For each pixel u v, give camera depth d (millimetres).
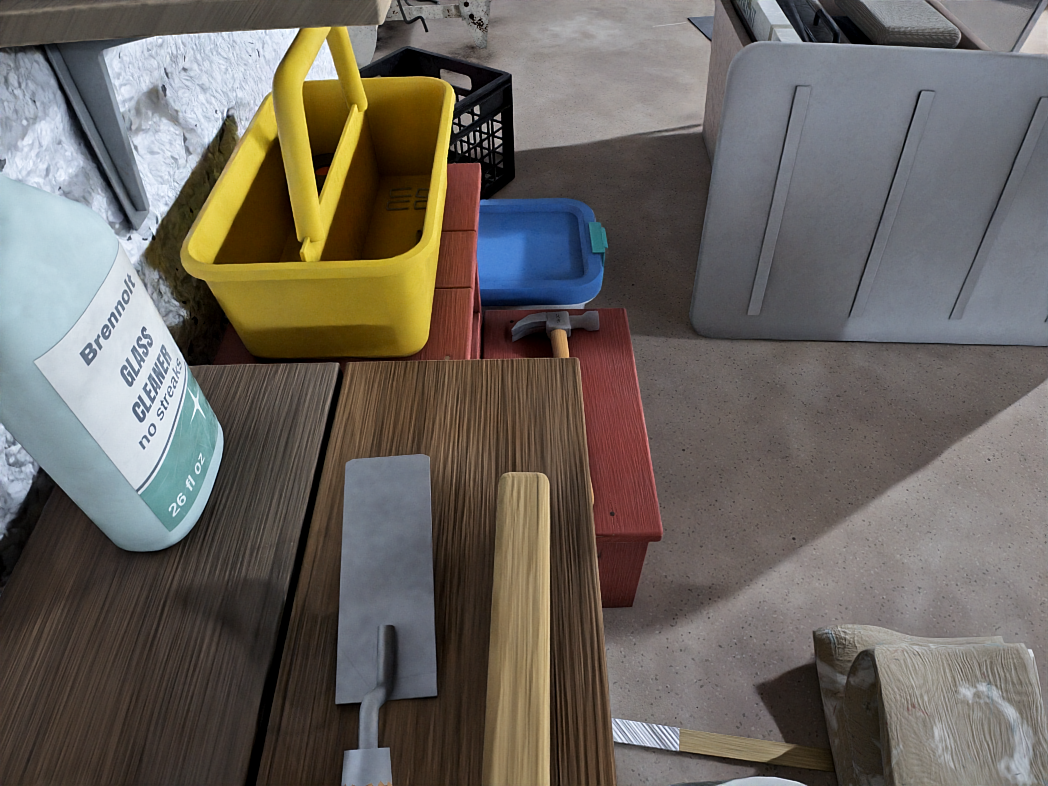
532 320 984
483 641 344
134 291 324
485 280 1151
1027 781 776
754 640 942
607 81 2148
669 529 1063
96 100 465
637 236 1581
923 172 1113
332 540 383
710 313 1305
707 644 939
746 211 1172
